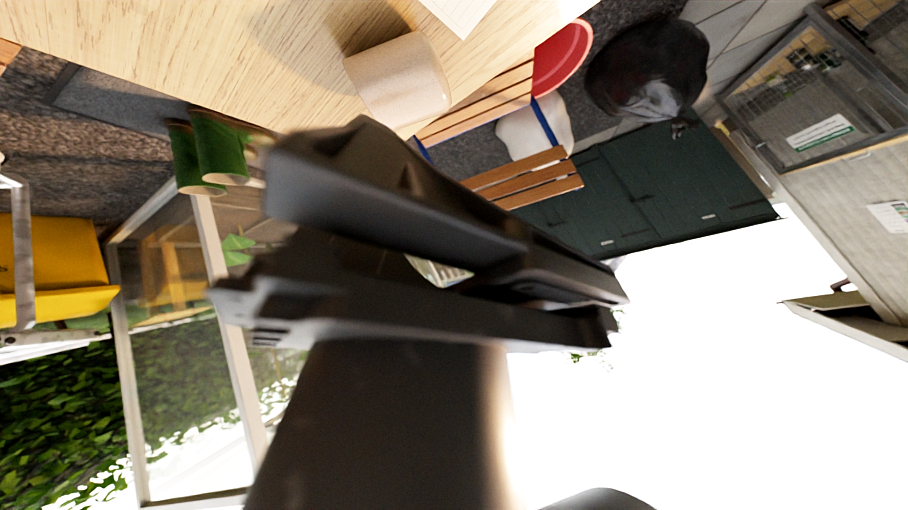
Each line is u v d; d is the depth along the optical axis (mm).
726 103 1684
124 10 153
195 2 158
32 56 581
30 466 1252
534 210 2247
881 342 1793
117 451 1430
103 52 170
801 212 2114
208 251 956
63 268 1101
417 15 200
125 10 153
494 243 51
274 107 250
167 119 811
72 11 147
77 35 158
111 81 667
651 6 891
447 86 211
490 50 251
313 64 217
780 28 1207
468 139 1464
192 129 849
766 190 2256
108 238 1481
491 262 60
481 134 1447
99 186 1051
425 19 205
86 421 1426
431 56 190
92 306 1220
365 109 285
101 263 1208
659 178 1867
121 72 185
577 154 2205
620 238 1964
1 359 625
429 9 192
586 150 2165
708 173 1750
